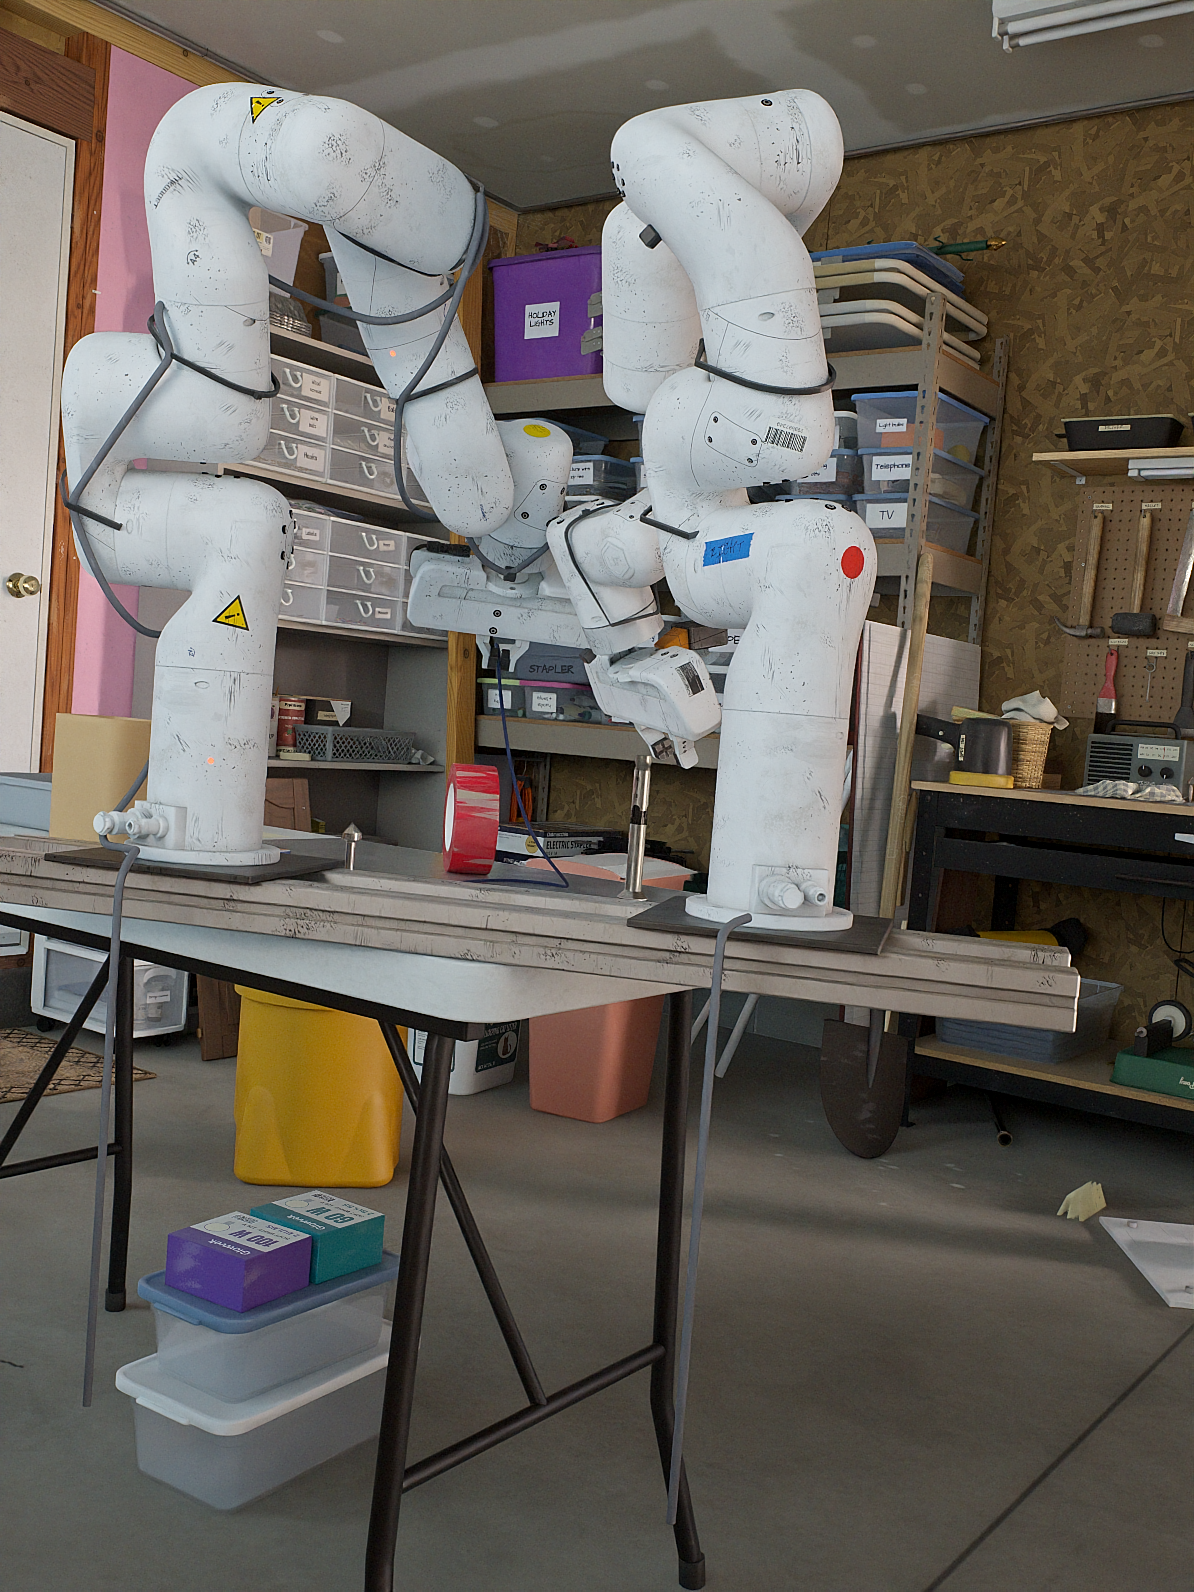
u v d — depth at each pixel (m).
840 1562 1.716
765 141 1.081
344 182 1.081
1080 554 4.062
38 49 3.761
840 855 4.164
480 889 1.245
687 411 1.115
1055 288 4.127
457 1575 1.630
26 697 3.908
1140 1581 1.727
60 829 1.476
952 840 3.588
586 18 3.736
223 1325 1.691
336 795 4.806
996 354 4.196
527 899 1.235
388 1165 2.916
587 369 4.530
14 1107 3.252
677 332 1.224
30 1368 2.036
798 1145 3.447
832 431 1.095
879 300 3.729
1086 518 4.053
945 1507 1.860
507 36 3.870
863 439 4.050
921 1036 3.905
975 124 4.183
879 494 3.942
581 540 1.382
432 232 1.159
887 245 3.888
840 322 3.781
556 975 1.180
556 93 4.201
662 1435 1.631
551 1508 1.783
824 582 1.084
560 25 3.785
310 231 4.527
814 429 1.077
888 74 3.914
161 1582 1.575
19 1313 2.208
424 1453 1.890
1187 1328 2.515
